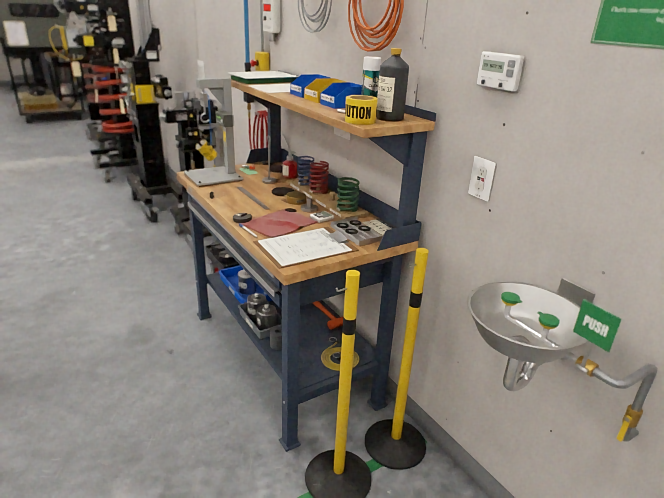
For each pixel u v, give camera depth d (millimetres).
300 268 1630
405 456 1982
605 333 1071
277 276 1634
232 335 2693
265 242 1786
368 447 2027
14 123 6823
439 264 1836
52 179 4832
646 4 1080
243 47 2919
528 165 1421
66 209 4173
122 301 2948
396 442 2019
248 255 1936
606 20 1157
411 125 1617
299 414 2194
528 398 1601
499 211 1545
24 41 6407
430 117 1677
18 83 9092
